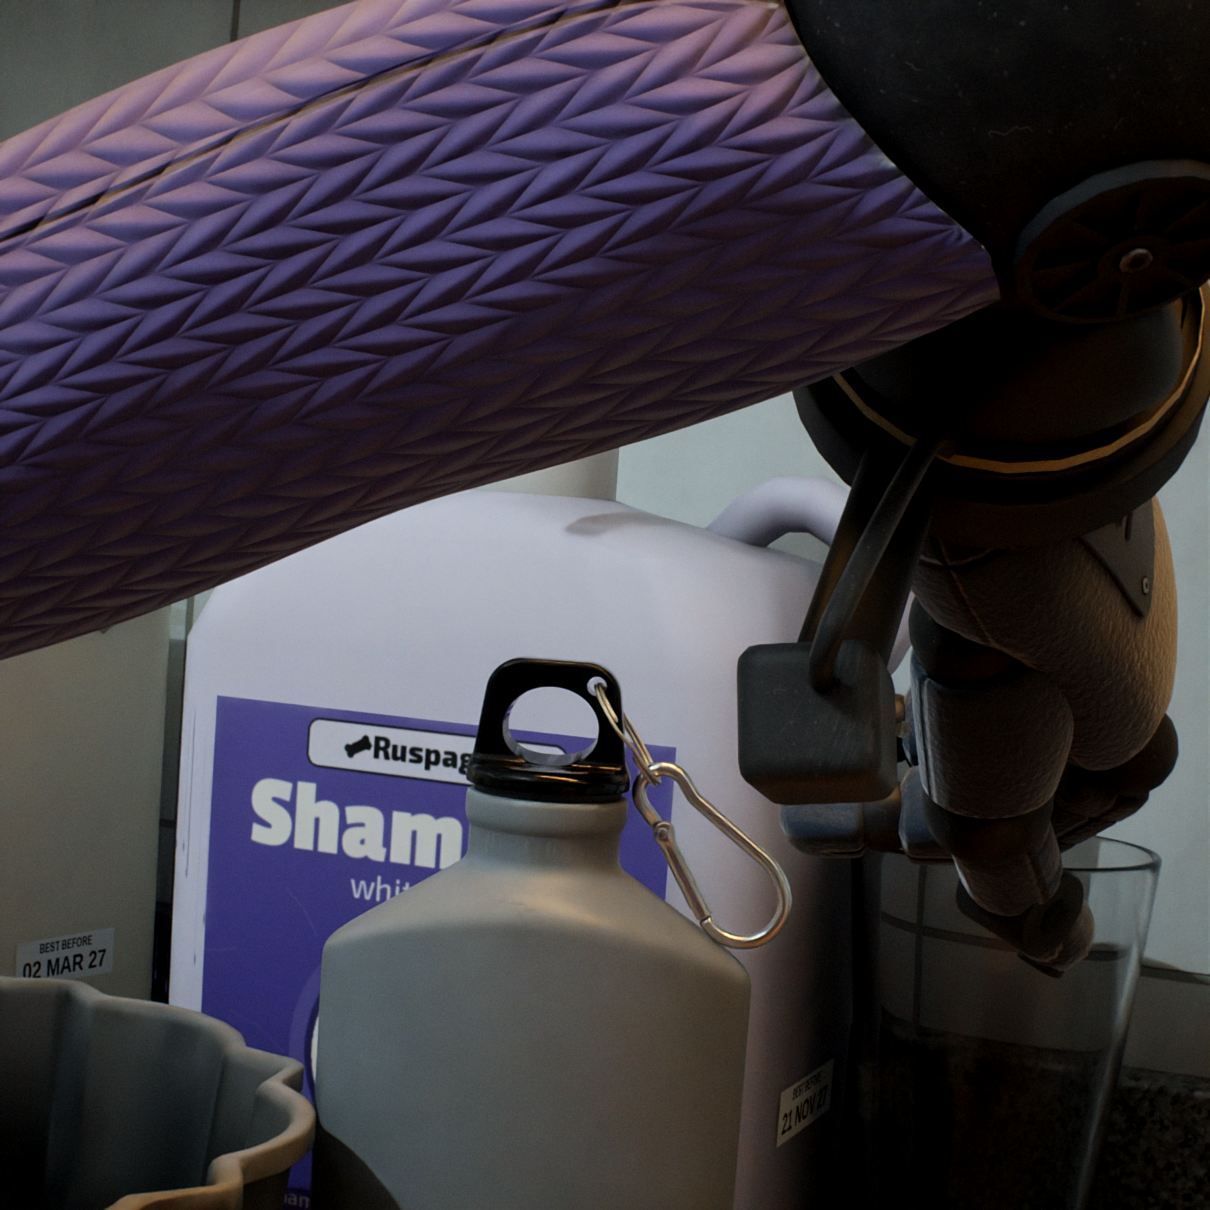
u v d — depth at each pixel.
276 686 0.635
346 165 0.264
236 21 0.871
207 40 0.877
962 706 0.377
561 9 0.262
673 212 0.259
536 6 0.263
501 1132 0.497
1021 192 0.257
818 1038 0.652
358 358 0.269
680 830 0.590
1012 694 0.373
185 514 0.283
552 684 0.516
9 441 0.274
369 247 0.265
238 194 0.266
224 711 0.641
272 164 0.265
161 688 0.798
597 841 0.509
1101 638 0.373
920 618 0.377
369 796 0.624
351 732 0.626
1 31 0.926
